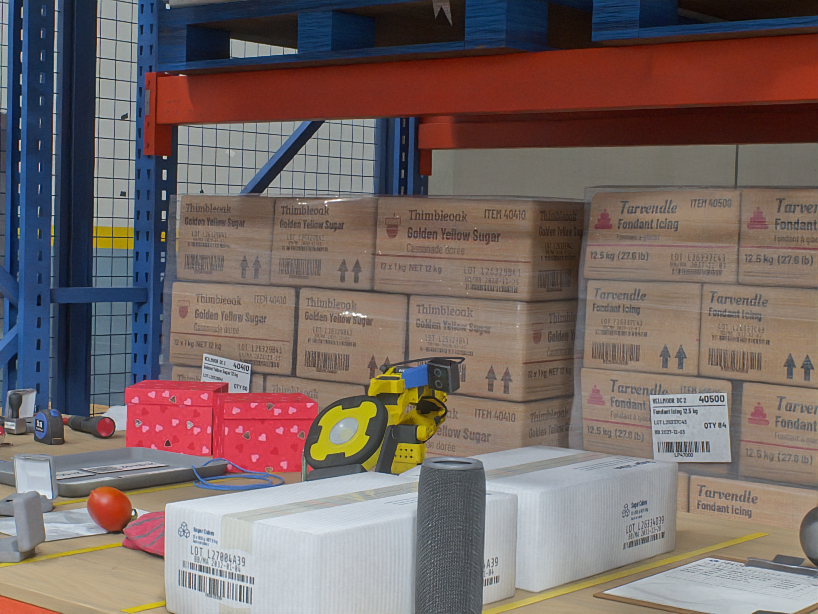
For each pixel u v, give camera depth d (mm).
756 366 2633
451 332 3067
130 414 2911
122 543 2059
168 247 3772
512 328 2975
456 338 3060
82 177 3762
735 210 2657
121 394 5580
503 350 2988
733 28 2623
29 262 3457
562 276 3043
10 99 3468
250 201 3408
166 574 1709
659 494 2093
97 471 2654
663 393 2746
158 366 3767
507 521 1818
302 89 3394
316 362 3275
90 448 2961
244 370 3396
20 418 3120
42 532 1993
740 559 2075
